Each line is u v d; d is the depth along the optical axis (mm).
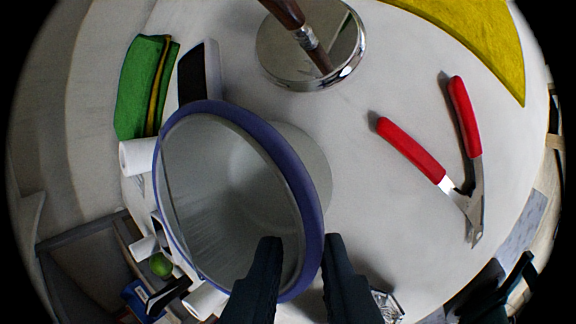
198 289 191
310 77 112
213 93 146
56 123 130
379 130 101
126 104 196
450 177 93
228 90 157
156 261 255
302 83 118
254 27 134
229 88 157
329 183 115
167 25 189
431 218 104
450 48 72
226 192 165
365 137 118
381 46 98
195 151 118
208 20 154
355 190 127
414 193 108
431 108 93
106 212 365
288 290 68
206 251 113
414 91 96
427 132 97
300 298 172
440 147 94
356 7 96
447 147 92
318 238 56
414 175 107
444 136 91
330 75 109
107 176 339
